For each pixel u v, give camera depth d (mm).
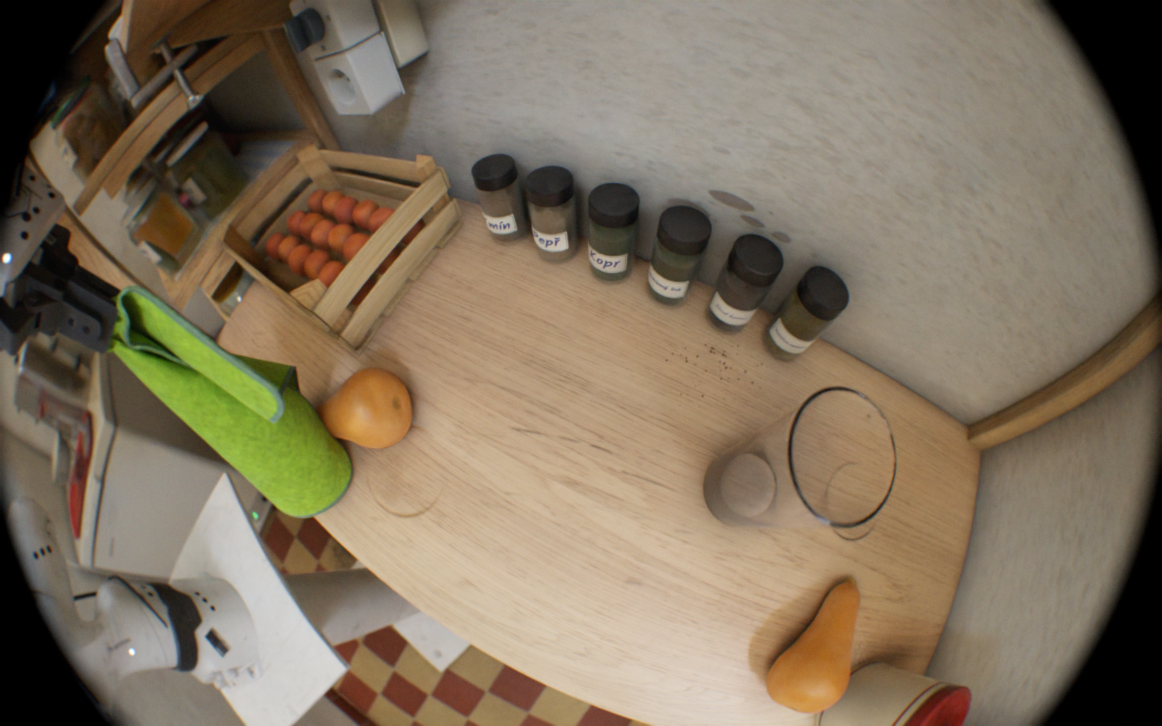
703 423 297
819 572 234
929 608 191
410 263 355
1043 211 77
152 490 508
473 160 356
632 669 216
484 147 331
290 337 358
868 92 126
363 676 804
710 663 212
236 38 180
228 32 140
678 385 313
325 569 974
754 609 228
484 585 250
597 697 206
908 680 118
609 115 242
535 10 177
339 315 293
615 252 315
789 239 256
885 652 183
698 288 353
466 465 292
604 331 338
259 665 236
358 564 978
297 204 421
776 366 315
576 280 363
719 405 303
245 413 174
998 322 163
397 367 333
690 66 177
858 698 141
